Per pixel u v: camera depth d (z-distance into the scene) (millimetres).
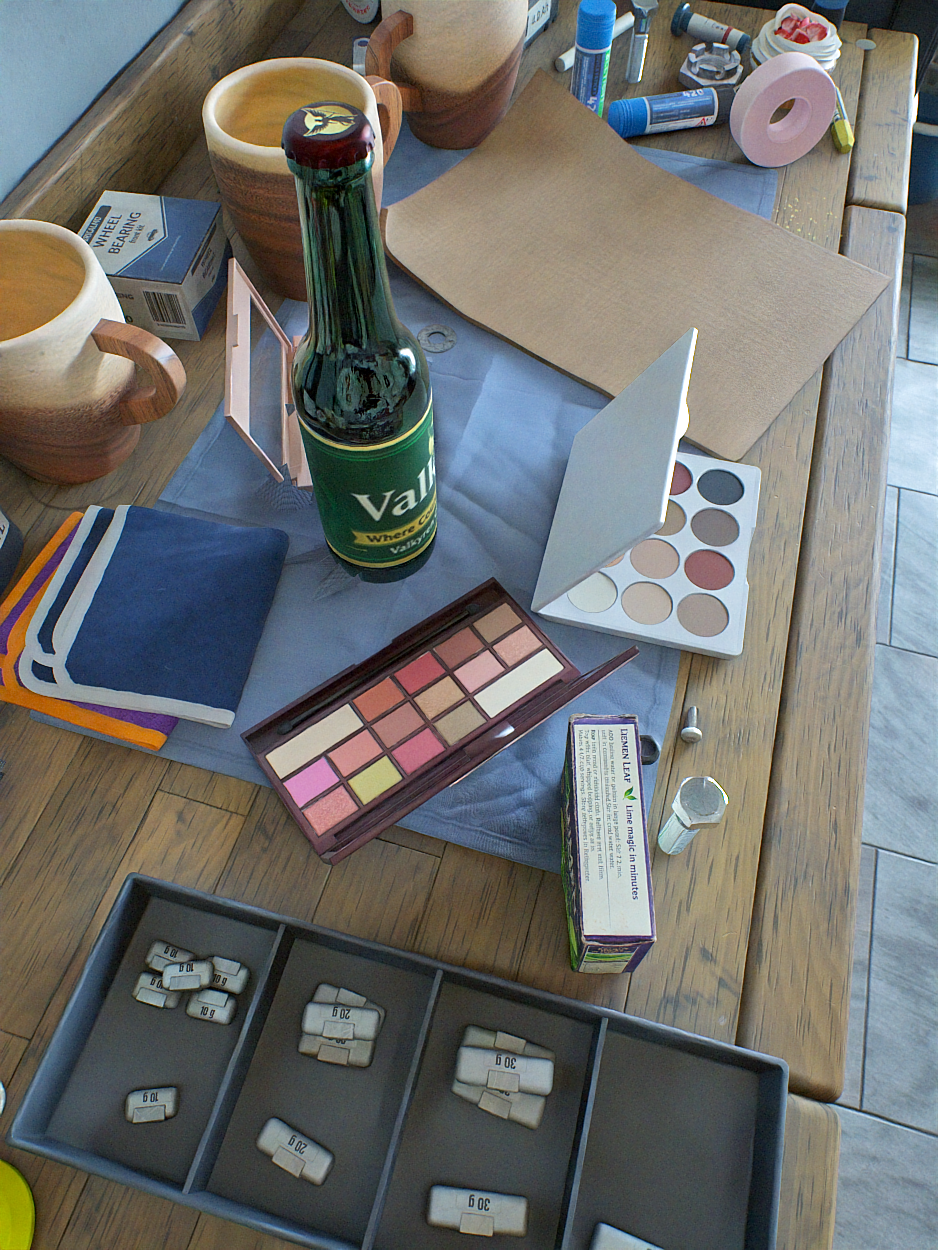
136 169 610
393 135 575
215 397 536
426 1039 339
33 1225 317
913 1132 1074
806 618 456
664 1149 332
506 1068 328
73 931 375
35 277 475
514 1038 342
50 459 470
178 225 550
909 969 1170
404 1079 344
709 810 343
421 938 374
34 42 523
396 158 661
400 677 427
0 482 502
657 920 378
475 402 531
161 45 612
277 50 742
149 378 544
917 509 1566
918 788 1299
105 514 475
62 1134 334
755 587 466
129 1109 332
